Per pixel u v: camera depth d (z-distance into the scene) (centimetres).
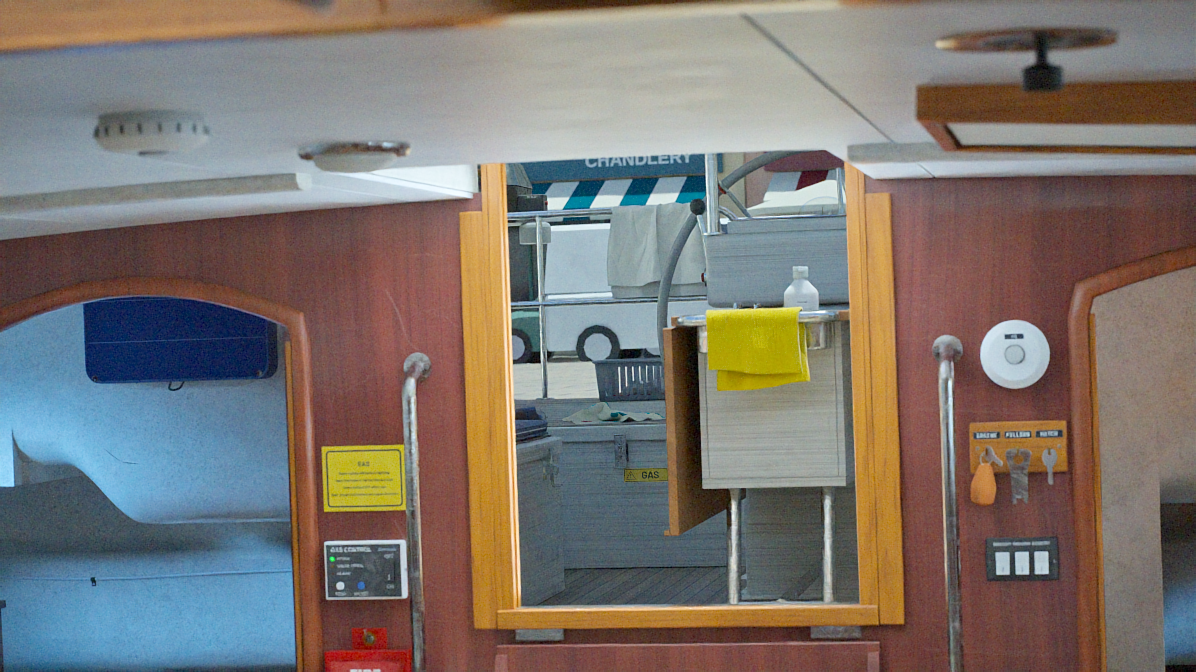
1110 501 452.8
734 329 478.7
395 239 396.5
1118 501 452.5
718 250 593.0
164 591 534.3
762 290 591.0
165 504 491.3
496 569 392.7
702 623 385.4
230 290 401.3
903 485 380.7
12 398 496.2
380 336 397.3
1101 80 217.5
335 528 399.3
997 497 377.9
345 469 398.7
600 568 703.6
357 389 398.2
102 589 537.2
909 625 380.9
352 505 398.5
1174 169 357.8
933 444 379.7
